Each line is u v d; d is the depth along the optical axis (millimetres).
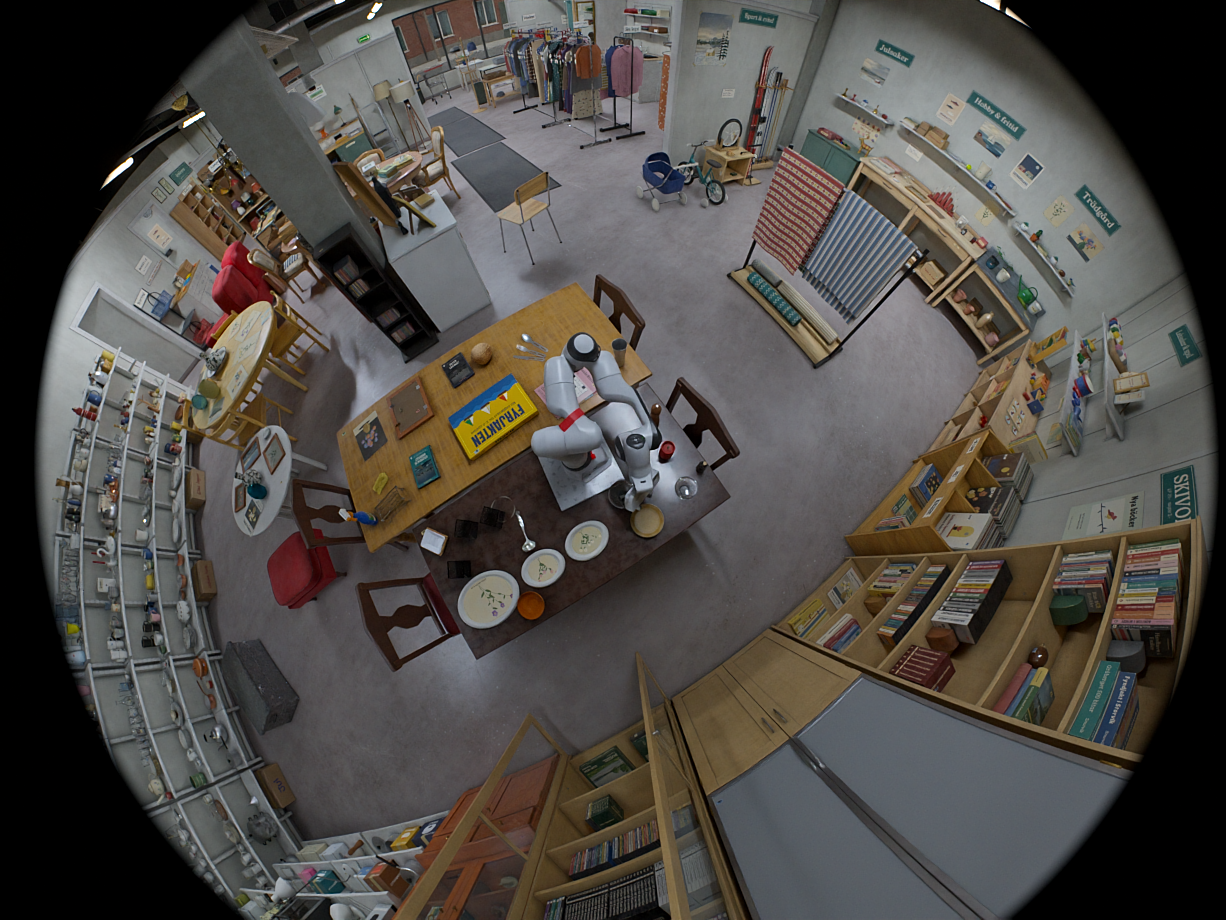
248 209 2580
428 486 1422
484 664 1871
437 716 1747
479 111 4276
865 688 893
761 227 2094
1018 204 1409
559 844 964
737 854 554
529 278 2719
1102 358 1036
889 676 864
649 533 1375
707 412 1337
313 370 2513
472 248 2878
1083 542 494
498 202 3114
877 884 264
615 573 1336
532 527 1386
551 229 2926
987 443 1517
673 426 1511
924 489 1953
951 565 1157
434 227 1770
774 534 2108
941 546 1276
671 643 1925
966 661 833
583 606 1990
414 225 1797
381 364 2495
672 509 1409
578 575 1333
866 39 1379
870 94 1897
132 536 1149
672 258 2787
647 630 1949
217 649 1683
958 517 1356
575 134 3680
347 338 2603
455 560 1342
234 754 1111
